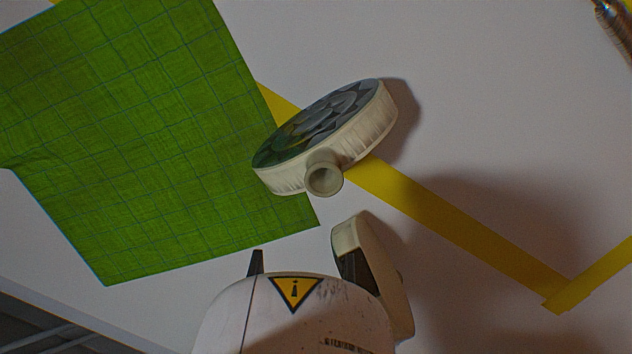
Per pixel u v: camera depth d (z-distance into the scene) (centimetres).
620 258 45.1
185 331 51.0
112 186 40.3
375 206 41.6
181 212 41.9
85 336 144.0
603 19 30.5
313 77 35.1
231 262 45.3
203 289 47.4
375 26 33.0
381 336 13.6
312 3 32.2
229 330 12.9
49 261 45.4
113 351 160.4
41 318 152.8
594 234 43.4
